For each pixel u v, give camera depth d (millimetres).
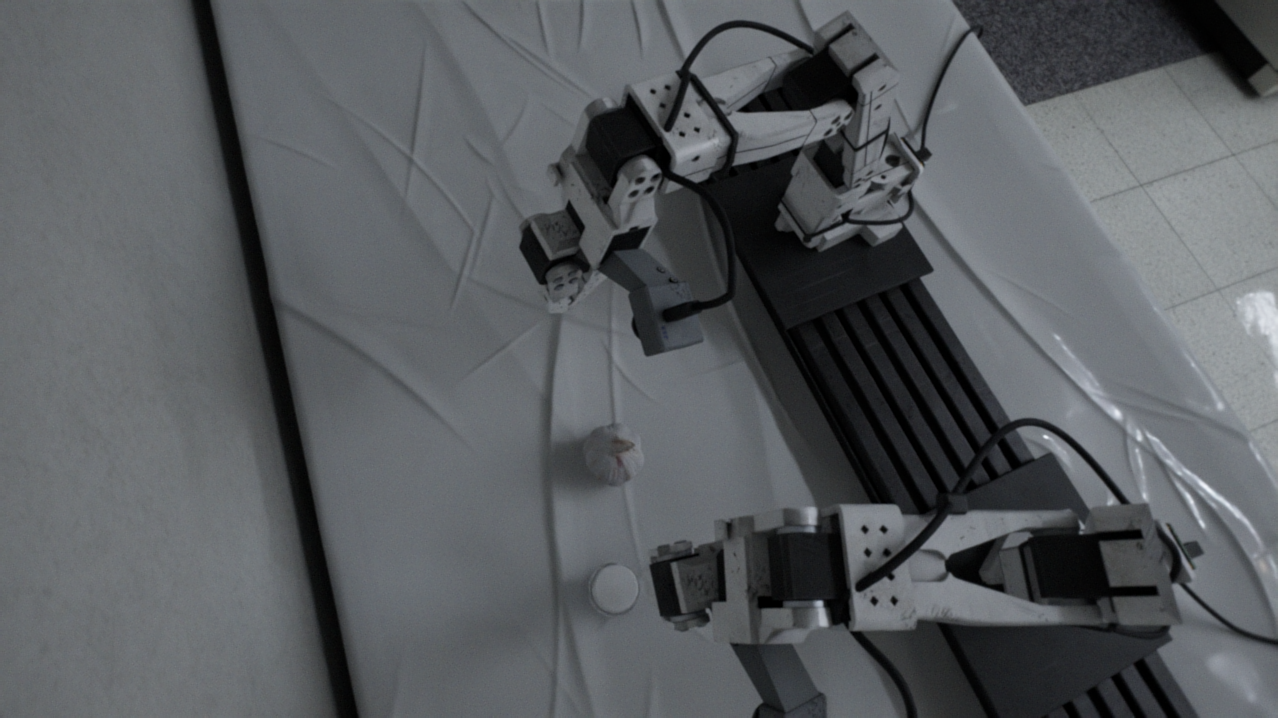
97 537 300
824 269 618
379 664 505
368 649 507
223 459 450
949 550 316
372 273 631
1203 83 1835
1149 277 1591
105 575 297
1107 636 519
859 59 381
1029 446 621
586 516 567
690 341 371
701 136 345
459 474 571
